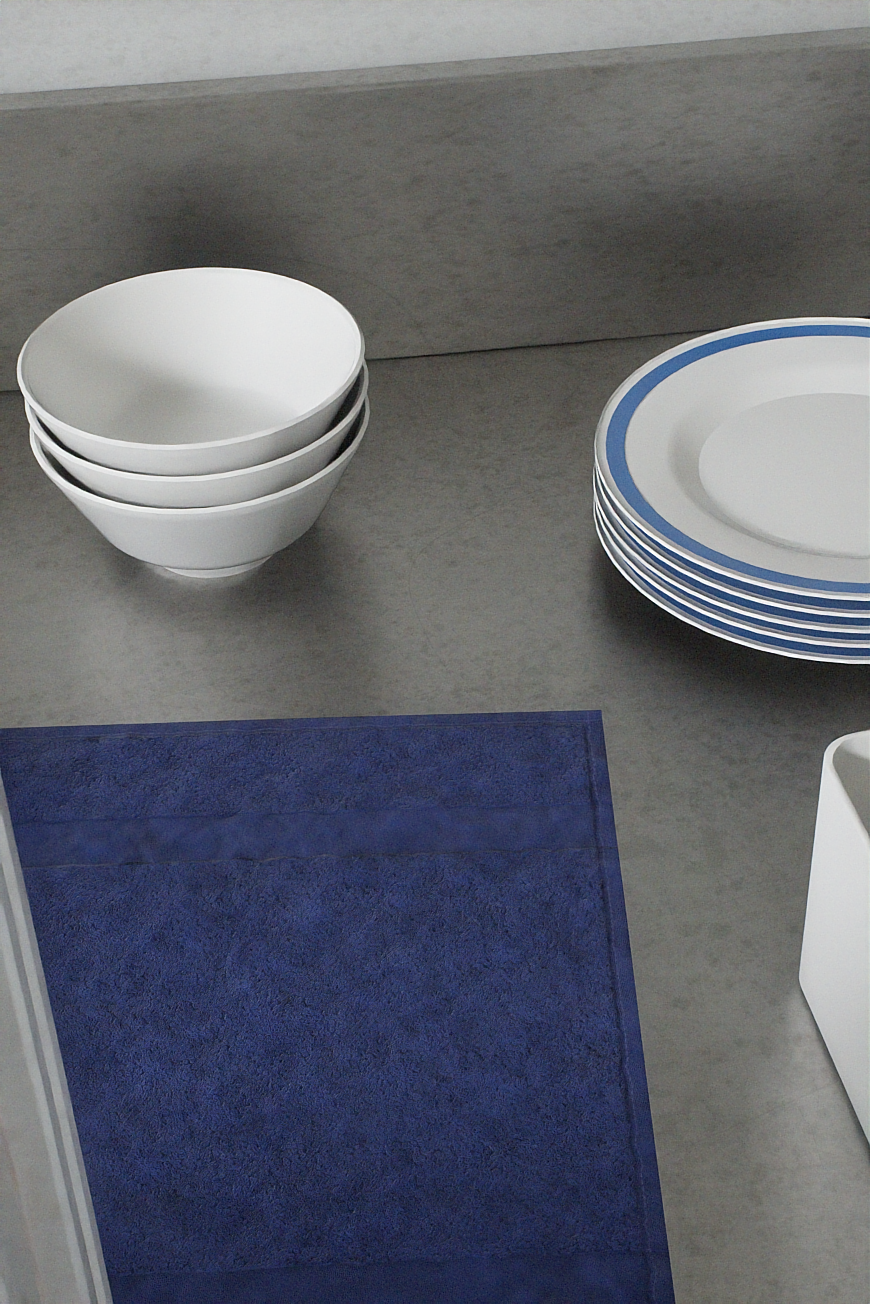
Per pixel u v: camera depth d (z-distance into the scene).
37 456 0.907
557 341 1.092
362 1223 0.672
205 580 0.945
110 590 0.941
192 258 1.037
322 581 0.942
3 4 0.973
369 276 1.055
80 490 0.885
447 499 0.989
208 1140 0.698
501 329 1.083
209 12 0.986
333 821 0.815
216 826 0.815
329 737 0.853
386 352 1.084
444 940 0.765
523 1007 0.739
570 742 0.847
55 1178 0.316
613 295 1.078
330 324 0.939
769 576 0.850
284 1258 0.663
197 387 0.974
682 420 0.949
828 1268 0.660
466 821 0.813
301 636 0.912
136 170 1.005
